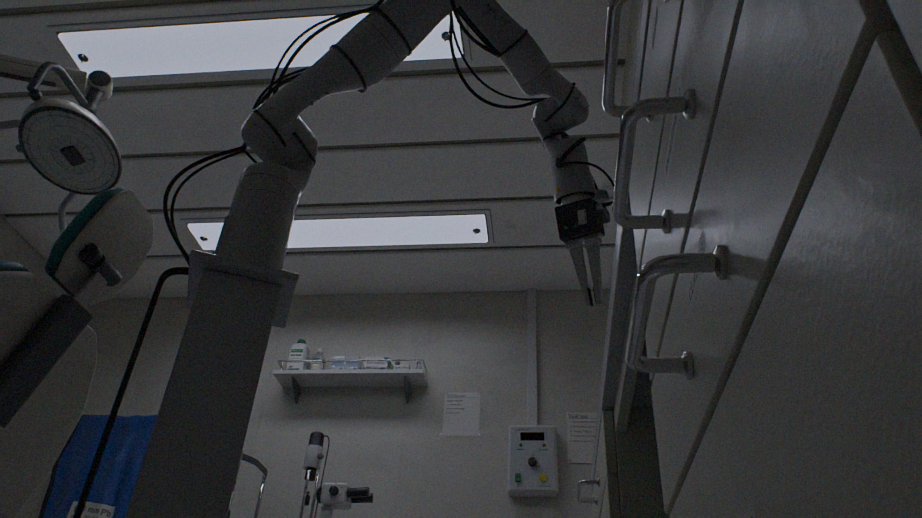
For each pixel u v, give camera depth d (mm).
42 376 1206
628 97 1988
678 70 459
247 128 1095
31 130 1754
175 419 808
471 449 2819
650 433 1175
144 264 3196
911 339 171
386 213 2808
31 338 1179
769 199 277
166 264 3187
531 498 2682
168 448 789
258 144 1090
